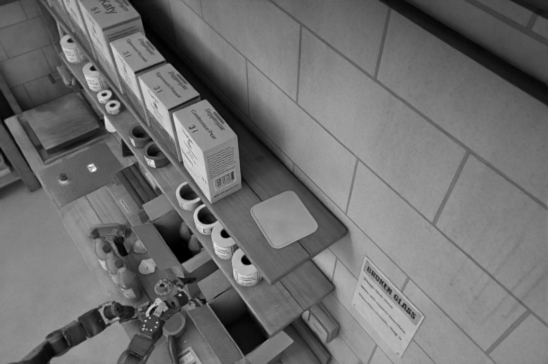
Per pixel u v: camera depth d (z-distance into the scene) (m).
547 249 0.765
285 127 1.310
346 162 1.135
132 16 1.449
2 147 3.167
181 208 1.735
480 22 0.671
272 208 1.320
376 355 1.549
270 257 1.227
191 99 1.285
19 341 2.866
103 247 1.999
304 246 1.248
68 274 3.137
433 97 0.808
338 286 1.536
